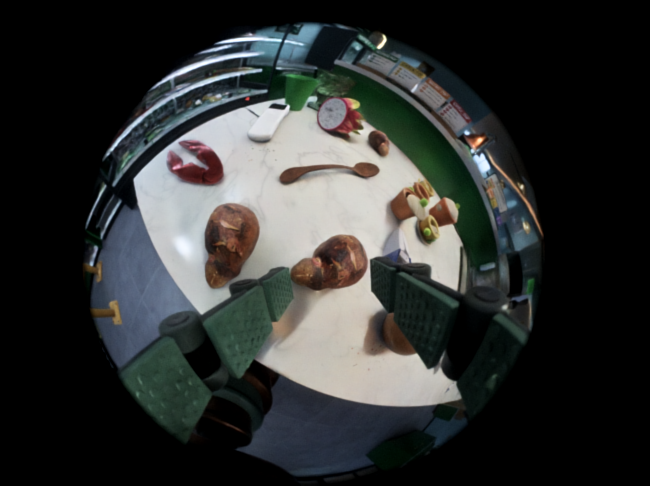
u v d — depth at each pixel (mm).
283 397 715
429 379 196
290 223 174
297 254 168
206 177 138
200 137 156
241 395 258
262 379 394
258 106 220
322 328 156
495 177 170
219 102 581
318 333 153
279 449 421
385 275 67
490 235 262
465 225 353
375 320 180
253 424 210
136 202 539
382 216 229
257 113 210
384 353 173
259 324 52
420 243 255
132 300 453
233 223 106
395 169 300
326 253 138
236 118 190
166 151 126
